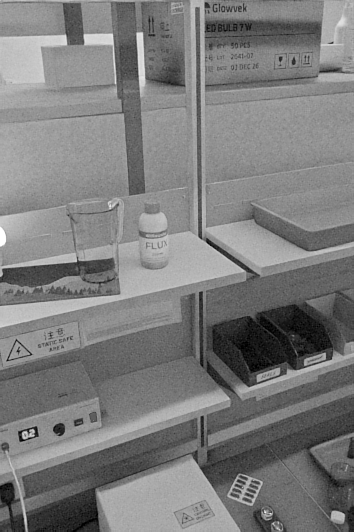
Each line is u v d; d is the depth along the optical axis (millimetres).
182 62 1316
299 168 1359
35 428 1006
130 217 1101
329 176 1284
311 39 1402
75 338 871
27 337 833
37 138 1059
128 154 1150
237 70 1336
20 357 841
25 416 997
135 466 1337
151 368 1259
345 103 1346
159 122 1155
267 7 1311
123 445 1319
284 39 1364
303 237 1040
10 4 1346
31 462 995
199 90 1041
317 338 1306
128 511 1096
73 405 1026
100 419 1066
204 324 1264
